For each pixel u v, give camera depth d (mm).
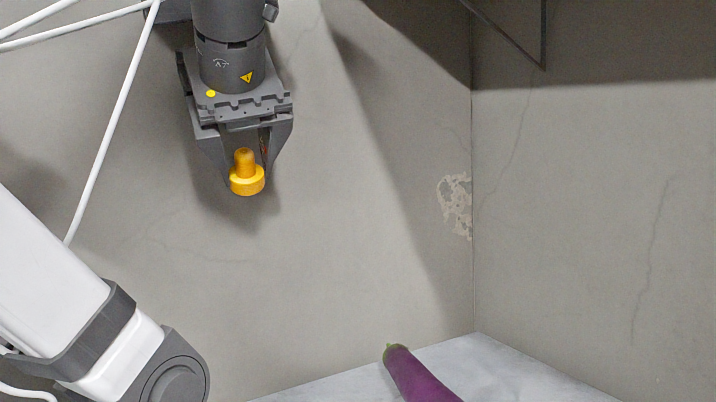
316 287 699
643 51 559
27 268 322
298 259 682
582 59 619
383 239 737
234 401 666
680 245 551
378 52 700
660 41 543
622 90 583
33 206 542
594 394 618
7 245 313
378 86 706
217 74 486
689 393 563
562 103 649
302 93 658
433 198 768
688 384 563
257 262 658
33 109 533
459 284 809
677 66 532
